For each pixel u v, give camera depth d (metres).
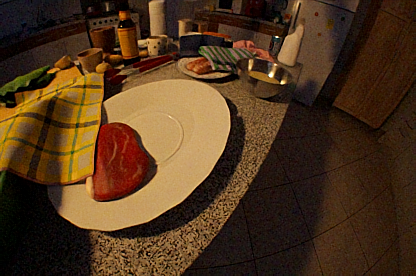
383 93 0.967
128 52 0.412
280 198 0.777
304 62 1.418
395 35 0.677
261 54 0.658
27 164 0.101
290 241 0.547
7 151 0.085
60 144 0.165
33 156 0.116
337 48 1.095
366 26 0.994
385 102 0.970
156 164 0.190
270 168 0.968
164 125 0.253
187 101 0.306
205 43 0.552
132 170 0.164
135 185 0.150
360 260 0.313
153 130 0.241
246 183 0.181
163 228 0.130
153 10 0.616
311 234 0.554
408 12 0.478
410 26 0.511
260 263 0.475
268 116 0.300
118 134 0.209
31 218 0.092
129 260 0.095
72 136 0.186
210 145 0.208
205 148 0.205
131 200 0.137
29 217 0.091
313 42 1.253
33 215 0.096
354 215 0.567
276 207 0.731
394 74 0.810
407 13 0.490
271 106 0.331
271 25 1.588
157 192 0.149
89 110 0.233
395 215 0.420
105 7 1.639
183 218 0.142
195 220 0.140
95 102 0.254
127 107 0.273
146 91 0.310
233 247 0.559
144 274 0.086
